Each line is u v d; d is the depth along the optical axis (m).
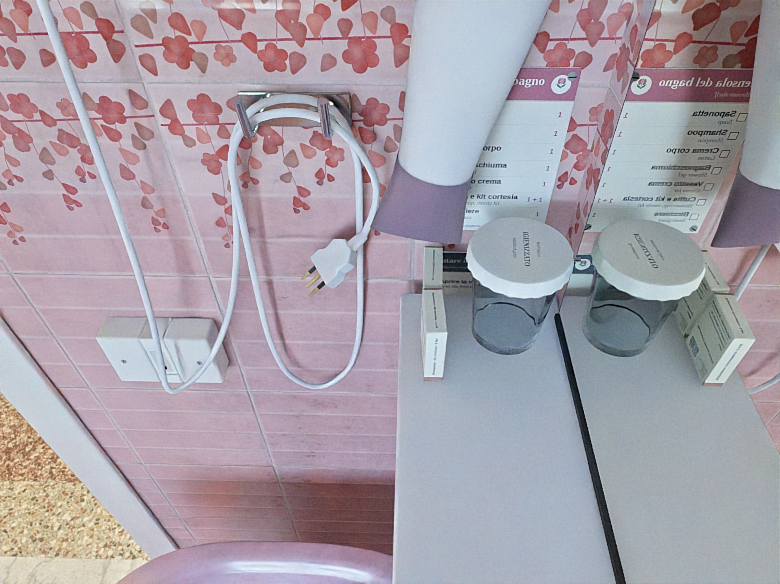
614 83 0.389
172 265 0.541
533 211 0.479
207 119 0.428
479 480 0.397
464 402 0.443
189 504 0.944
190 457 0.823
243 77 0.403
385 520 0.970
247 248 0.487
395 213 0.396
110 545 1.531
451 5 0.282
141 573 0.703
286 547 0.725
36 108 0.425
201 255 0.532
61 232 0.514
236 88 0.409
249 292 0.565
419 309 0.515
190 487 0.896
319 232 0.505
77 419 0.744
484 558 0.360
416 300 0.523
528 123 0.420
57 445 0.786
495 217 0.485
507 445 0.417
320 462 0.824
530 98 0.406
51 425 0.747
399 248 0.517
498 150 0.438
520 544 0.366
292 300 0.572
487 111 0.327
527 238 0.434
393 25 0.374
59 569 1.488
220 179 0.467
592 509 0.382
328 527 1.000
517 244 0.429
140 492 0.915
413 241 0.513
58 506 1.609
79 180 0.472
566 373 0.463
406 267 0.534
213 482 0.881
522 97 0.406
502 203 0.474
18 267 0.549
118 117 0.429
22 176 0.471
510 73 0.313
